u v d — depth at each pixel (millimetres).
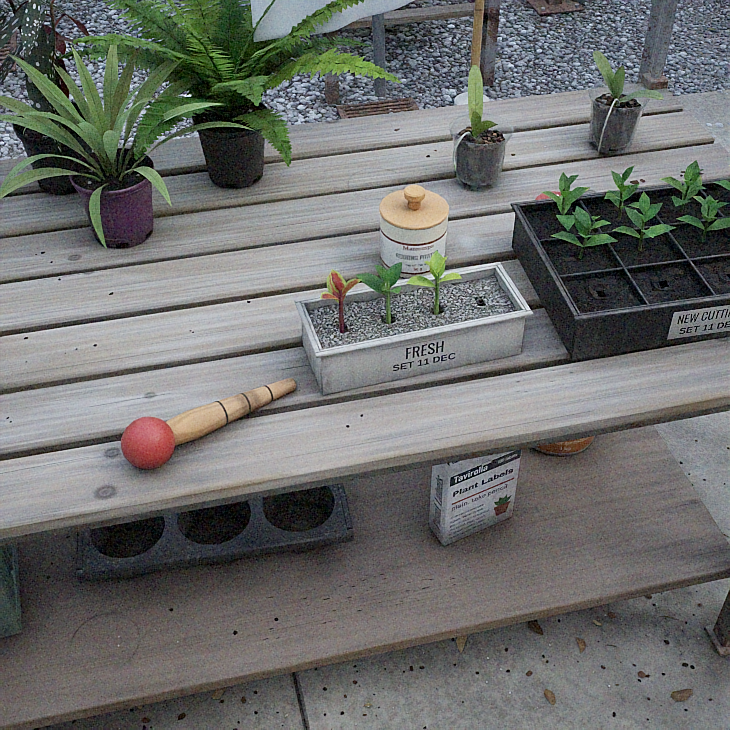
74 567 1263
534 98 1372
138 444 847
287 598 1229
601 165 1246
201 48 1069
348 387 947
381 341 917
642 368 972
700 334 996
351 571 1259
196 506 902
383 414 926
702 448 1644
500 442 914
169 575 1254
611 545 1288
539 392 947
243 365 976
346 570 1260
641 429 1440
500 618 1209
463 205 1180
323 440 902
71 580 1248
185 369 971
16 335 1009
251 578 1251
